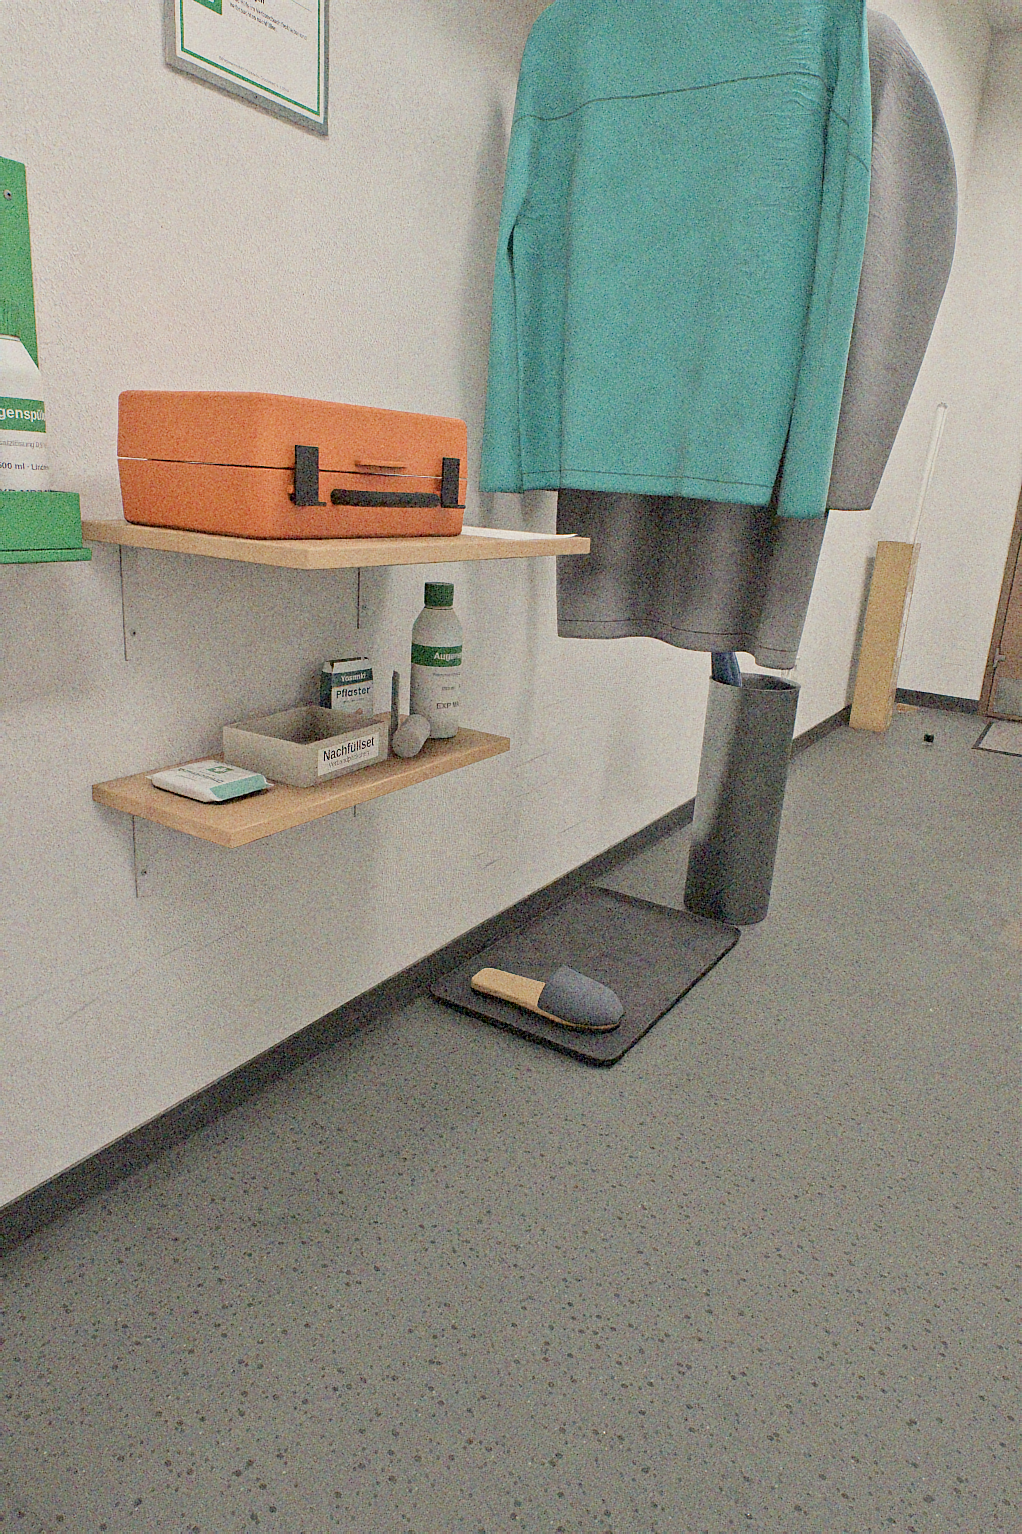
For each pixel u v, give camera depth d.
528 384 1.483
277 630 1.267
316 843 1.415
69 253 0.942
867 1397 1.003
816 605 3.329
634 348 1.376
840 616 3.623
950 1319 1.105
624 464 1.418
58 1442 0.904
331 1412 0.950
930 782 3.223
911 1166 1.355
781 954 1.953
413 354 1.380
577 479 1.440
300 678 1.320
